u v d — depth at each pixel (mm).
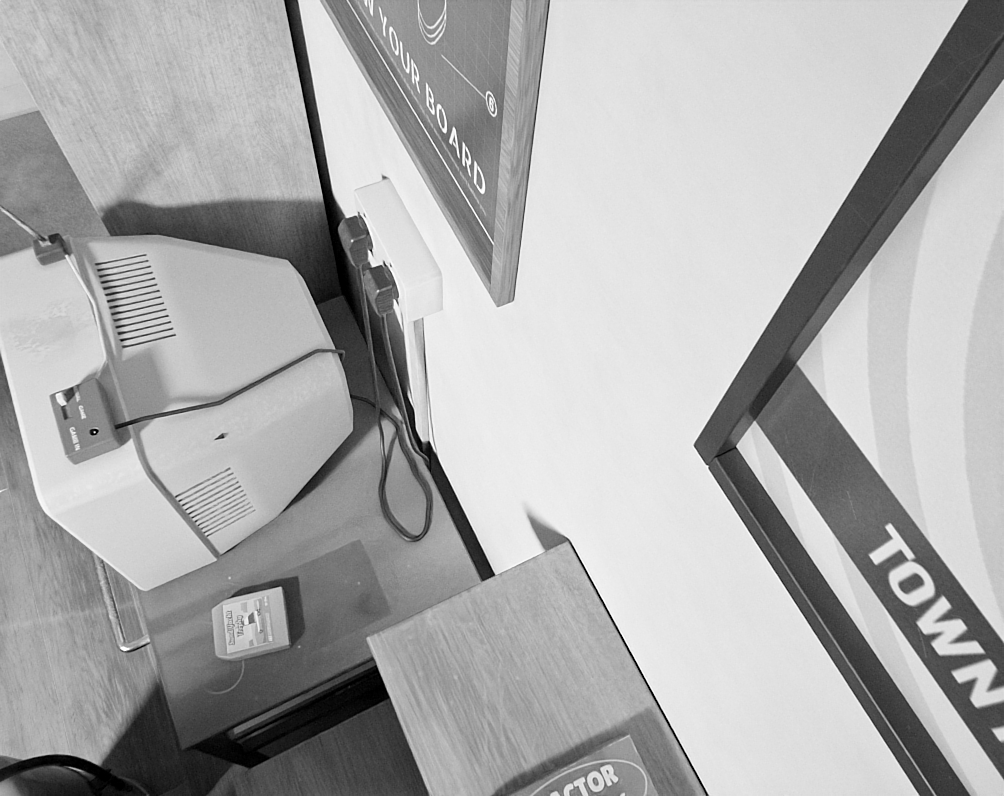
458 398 1005
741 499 406
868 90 261
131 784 1587
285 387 1013
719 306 388
